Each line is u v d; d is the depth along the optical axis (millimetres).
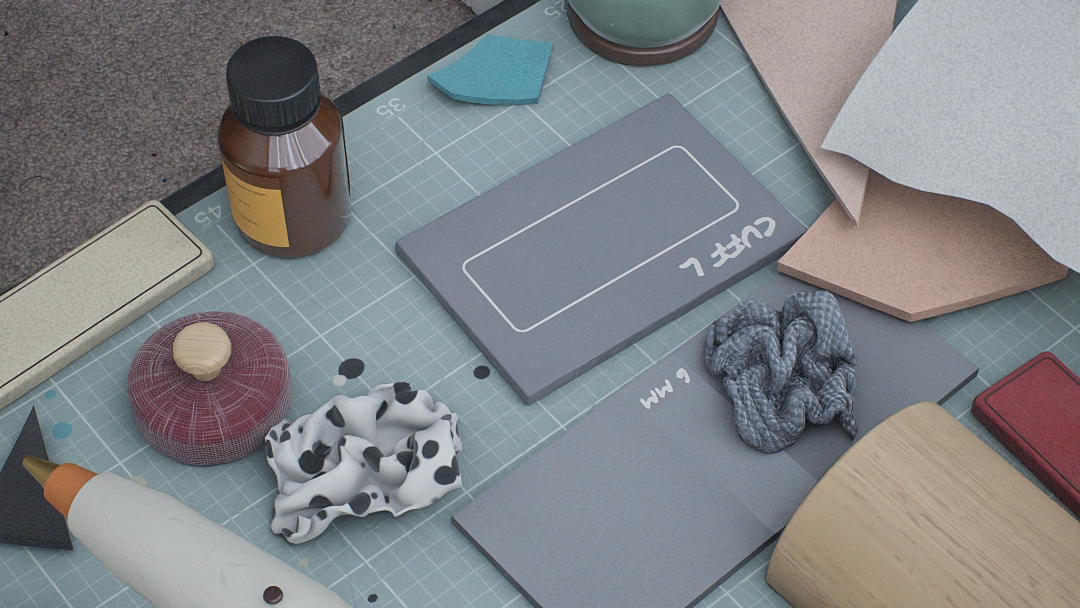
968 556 759
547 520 826
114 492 681
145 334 888
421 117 961
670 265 900
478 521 826
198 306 896
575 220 914
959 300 883
